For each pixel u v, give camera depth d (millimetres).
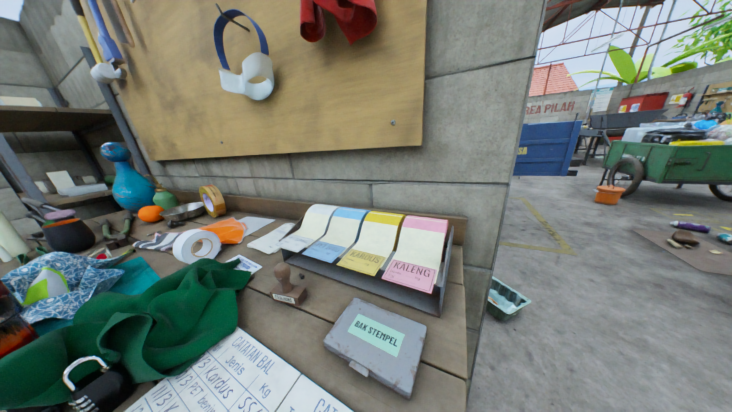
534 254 1680
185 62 616
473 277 480
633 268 1437
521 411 777
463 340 246
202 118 679
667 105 5500
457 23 330
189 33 564
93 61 921
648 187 2919
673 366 870
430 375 214
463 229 426
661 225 1936
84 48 896
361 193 535
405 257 321
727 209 2119
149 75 730
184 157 830
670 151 2125
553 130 1525
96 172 1536
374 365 214
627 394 798
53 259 374
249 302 335
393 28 344
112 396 206
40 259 365
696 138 2124
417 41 335
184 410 197
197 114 683
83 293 364
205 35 540
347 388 209
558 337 1028
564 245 1762
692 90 4832
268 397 201
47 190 1163
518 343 1017
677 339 971
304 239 407
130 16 657
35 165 1333
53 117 947
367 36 366
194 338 261
